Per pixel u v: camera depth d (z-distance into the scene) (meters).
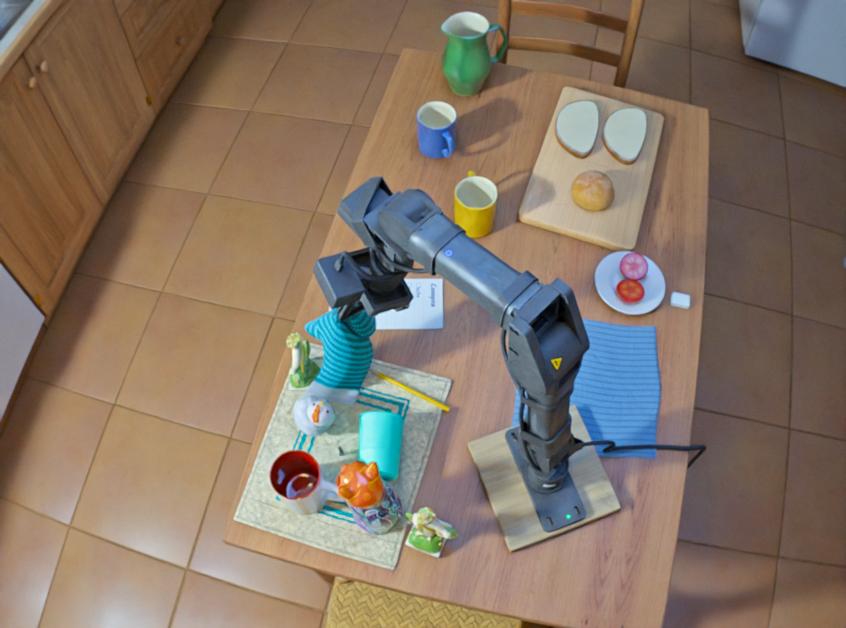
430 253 0.921
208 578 1.922
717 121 2.641
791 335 2.233
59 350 2.235
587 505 1.221
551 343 0.902
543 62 2.770
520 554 1.205
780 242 2.391
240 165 2.551
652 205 1.517
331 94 2.698
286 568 1.937
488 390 1.336
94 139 2.199
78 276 2.360
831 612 1.830
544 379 0.890
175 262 2.377
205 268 2.361
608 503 1.222
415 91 1.667
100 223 2.457
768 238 2.398
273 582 1.919
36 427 2.115
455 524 1.230
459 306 1.412
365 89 2.706
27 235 1.971
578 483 1.239
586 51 1.950
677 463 1.269
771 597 1.865
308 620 1.874
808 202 2.472
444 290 1.428
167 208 2.475
